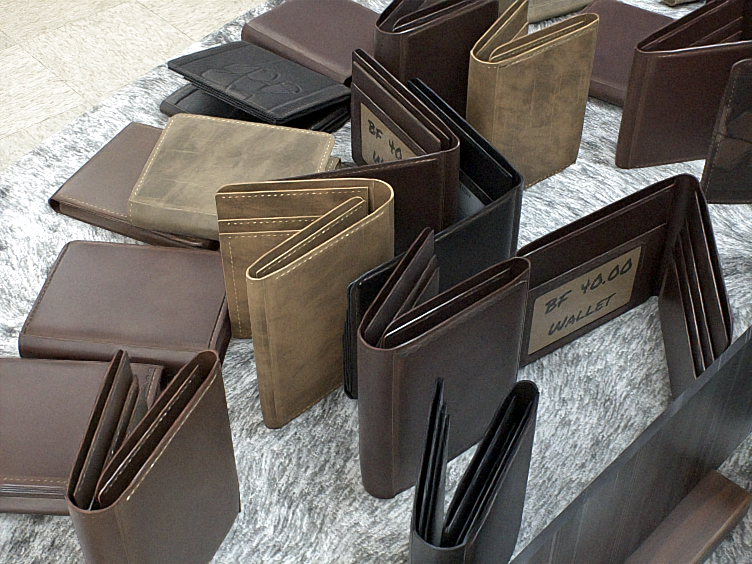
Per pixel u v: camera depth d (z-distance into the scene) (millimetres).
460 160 633
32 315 602
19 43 2475
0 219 693
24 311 637
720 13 724
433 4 677
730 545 521
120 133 736
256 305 509
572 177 726
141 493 424
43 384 564
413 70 675
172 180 654
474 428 551
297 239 524
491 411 553
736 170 684
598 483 411
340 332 563
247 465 556
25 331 594
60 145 749
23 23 2538
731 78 640
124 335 590
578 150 730
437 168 603
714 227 689
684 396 442
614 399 587
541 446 565
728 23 739
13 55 2439
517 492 463
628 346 615
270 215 561
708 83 694
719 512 516
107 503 426
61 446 535
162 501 443
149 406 555
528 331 583
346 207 541
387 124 662
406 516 534
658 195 580
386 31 678
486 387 535
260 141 673
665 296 613
